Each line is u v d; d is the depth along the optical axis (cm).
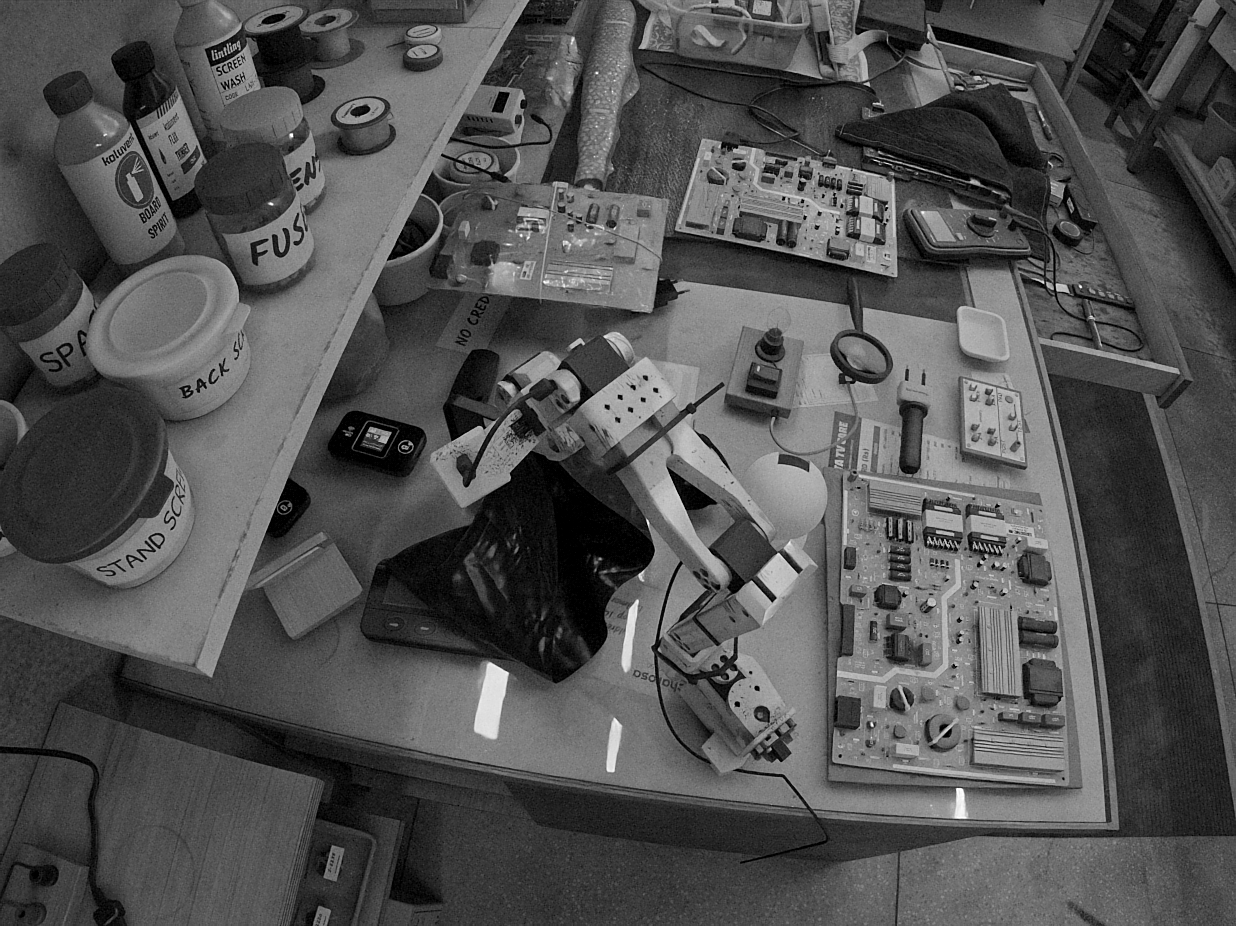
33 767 49.4
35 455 34.8
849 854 108.4
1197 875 119.2
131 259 49.0
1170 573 156.9
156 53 52.6
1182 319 206.6
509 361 82.3
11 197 41.4
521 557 58.3
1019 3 288.2
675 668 55.2
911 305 89.4
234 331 41.1
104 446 35.2
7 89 38.7
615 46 113.8
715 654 56.1
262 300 50.4
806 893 121.5
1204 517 166.0
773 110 110.5
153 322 40.8
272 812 49.7
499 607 59.0
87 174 41.9
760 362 79.1
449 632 63.0
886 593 65.2
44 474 34.2
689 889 121.9
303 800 50.4
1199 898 116.8
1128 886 119.1
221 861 47.3
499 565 58.4
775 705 54.2
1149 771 131.4
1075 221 112.5
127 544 34.8
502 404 49.8
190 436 43.9
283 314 49.6
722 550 40.9
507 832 126.4
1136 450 176.5
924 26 125.6
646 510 41.6
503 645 59.8
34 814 47.4
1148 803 127.8
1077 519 73.3
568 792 78.0
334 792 120.7
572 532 65.0
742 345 80.3
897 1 129.6
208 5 57.4
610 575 62.4
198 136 61.9
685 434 41.8
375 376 78.1
